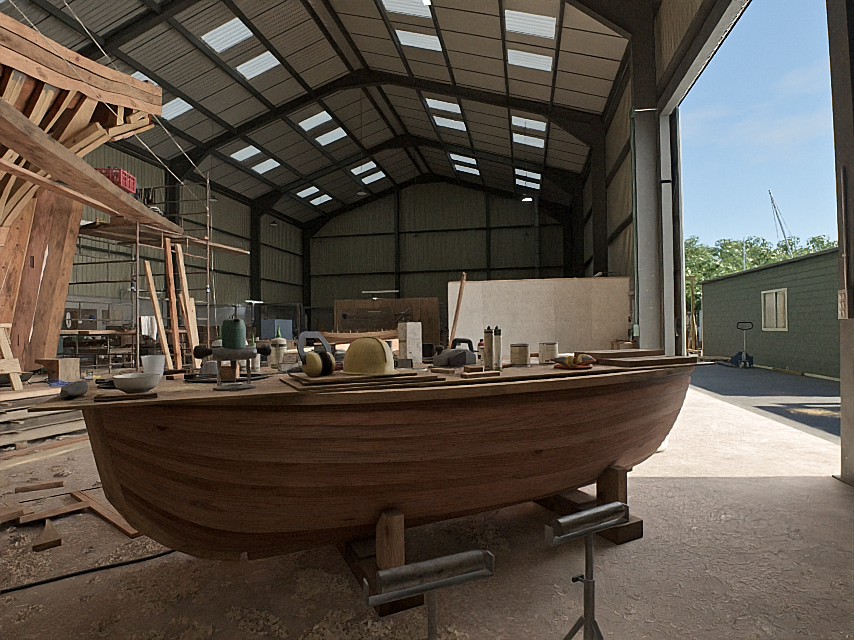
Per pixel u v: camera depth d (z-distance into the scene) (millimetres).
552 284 12543
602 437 2296
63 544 2438
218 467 1773
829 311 9109
